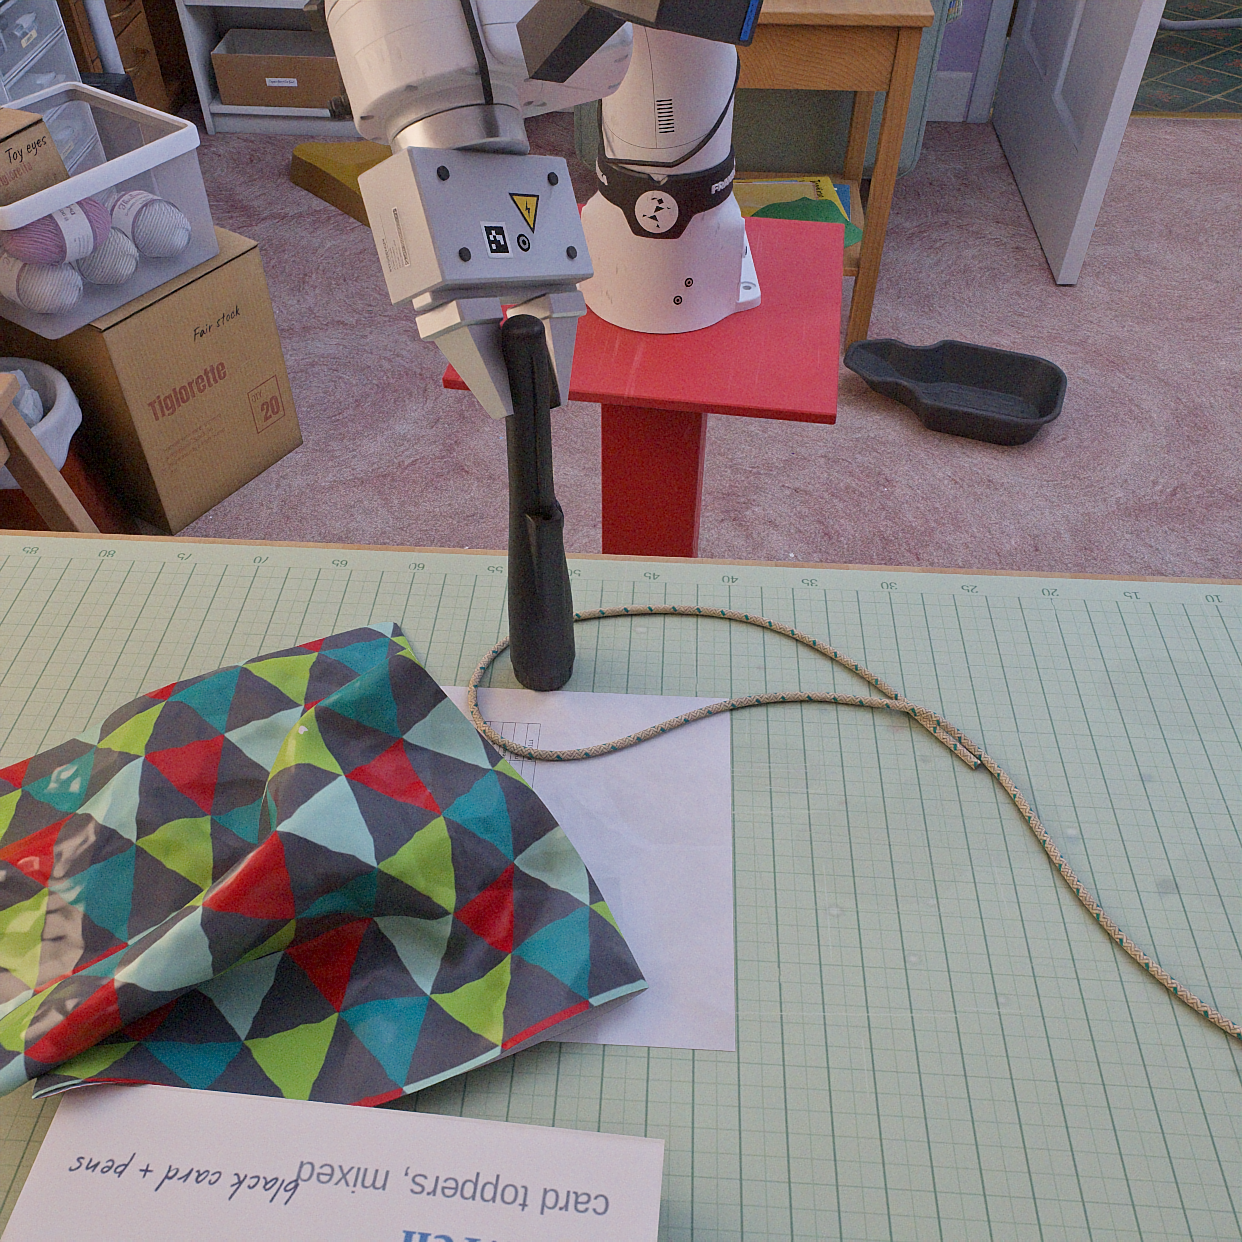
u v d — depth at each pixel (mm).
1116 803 630
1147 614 730
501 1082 522
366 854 523
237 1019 536
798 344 1062
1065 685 688
